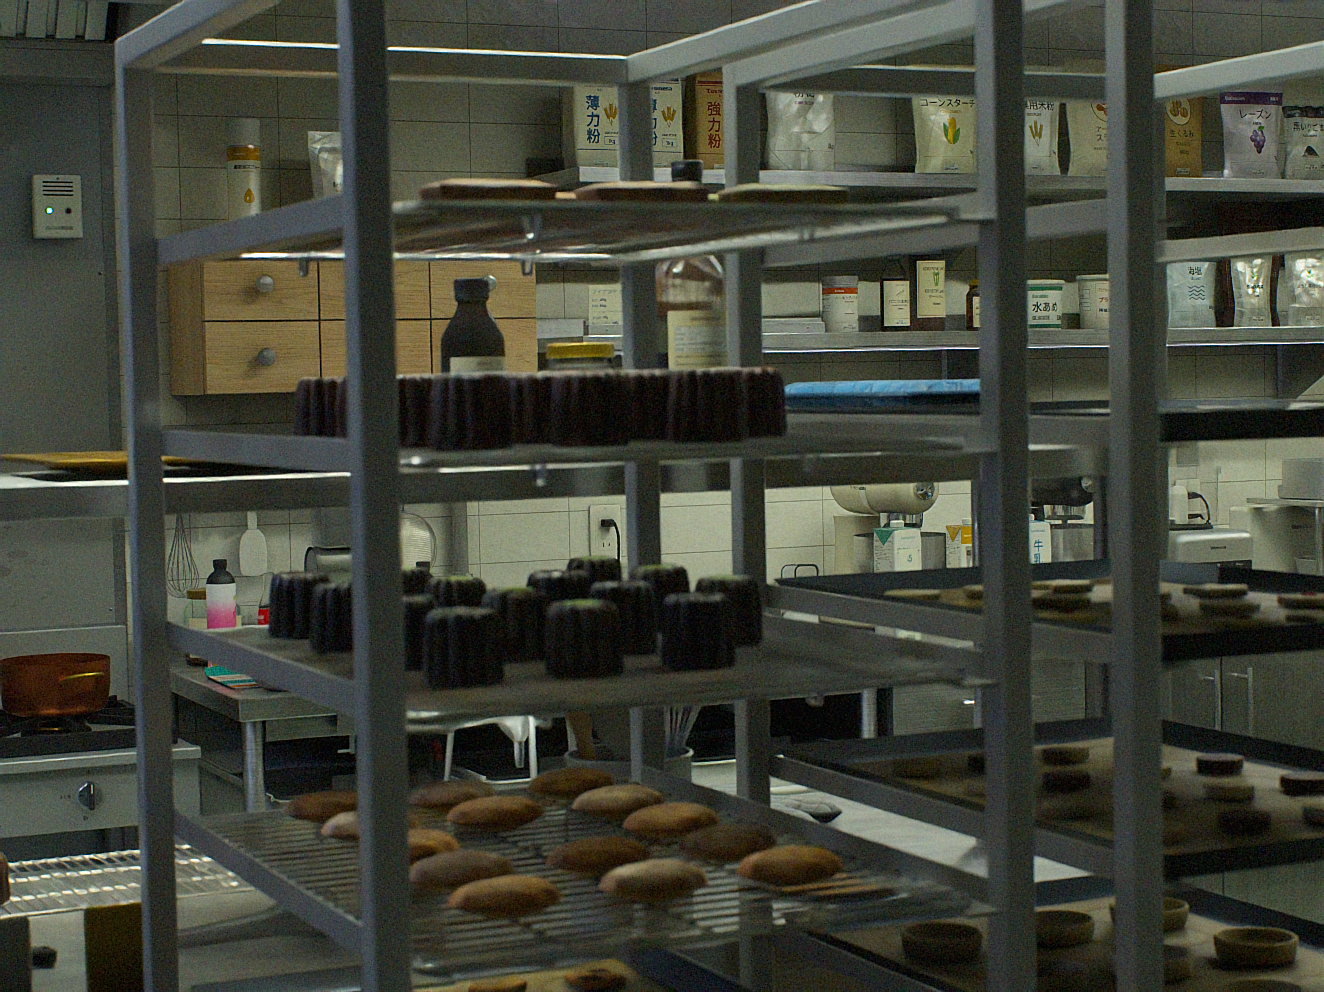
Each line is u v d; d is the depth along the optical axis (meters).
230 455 1.830
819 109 5.200
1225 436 1.765
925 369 5.533
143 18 4.432
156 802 2.033
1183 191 5.478
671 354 2.451
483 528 5.107
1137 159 1.699
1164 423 1.737
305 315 4.651
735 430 1.662
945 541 5.076
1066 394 5.692
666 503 5.278
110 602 4.789
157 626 2.028
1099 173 5.522
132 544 2.031
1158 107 2.422
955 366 5.517
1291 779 2.081
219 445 1.857
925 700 4.764
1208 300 5.626
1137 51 1.696
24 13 4.536
